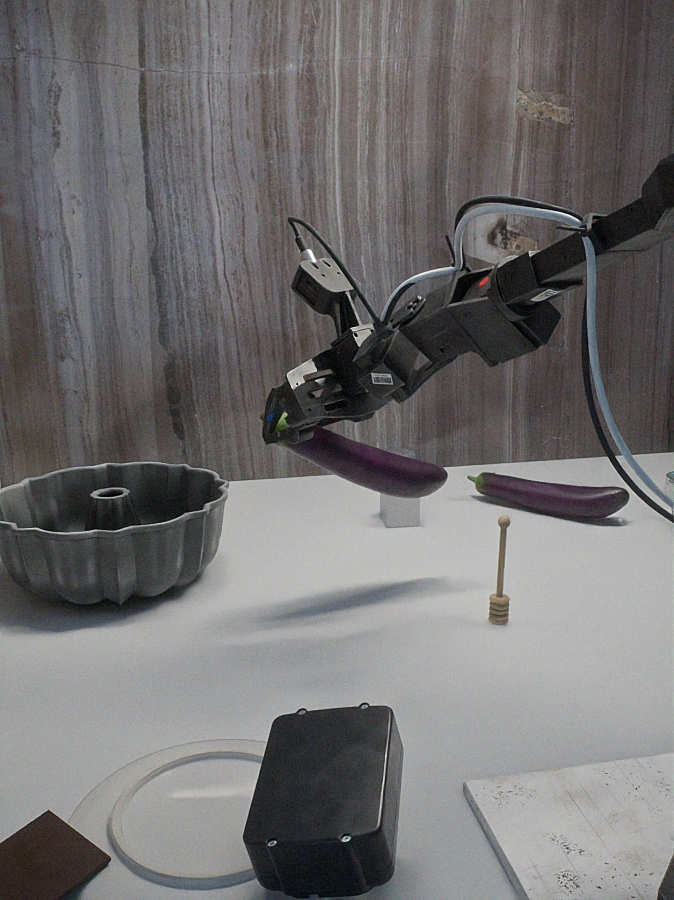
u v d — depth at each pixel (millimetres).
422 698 750
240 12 1185
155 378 1286
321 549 1078
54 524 1061
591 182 1341
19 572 912
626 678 779
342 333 779
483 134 1290
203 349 1289
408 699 749
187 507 1078
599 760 665
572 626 876
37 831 564
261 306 1290
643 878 535
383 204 1287
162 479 1096
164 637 860
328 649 835
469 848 575
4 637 863
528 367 1398
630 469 1394
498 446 1423
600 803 602
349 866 481
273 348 1309
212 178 1231
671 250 1395
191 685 773
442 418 1391
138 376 1281
